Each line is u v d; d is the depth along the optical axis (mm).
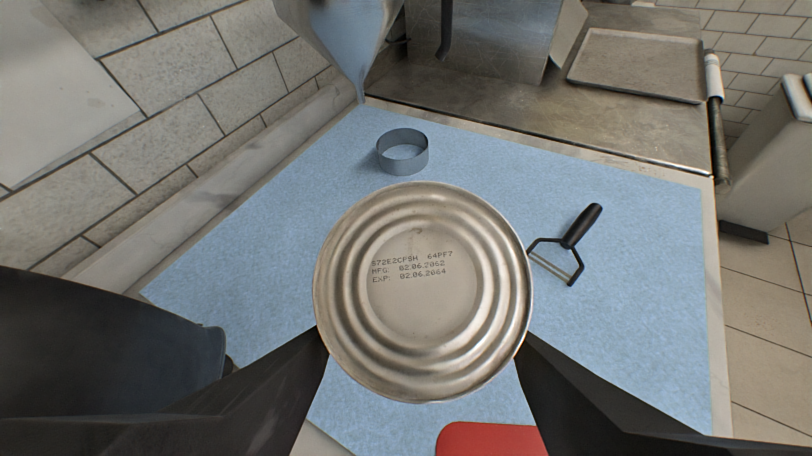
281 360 87
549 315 344
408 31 728
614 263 381
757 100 1406
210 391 72
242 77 480
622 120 576
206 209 462
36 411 143
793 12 1177
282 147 548
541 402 93
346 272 106
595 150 538
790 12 1181
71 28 309
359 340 99
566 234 392
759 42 1275
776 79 1328
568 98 635
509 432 277
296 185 510
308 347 98
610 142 537
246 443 71
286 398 87
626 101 615
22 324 150
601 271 375
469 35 667
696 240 396
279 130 530
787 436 960
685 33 800
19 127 300
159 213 408
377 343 99
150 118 393
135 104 375
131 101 369
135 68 363
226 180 474
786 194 1260
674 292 353
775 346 1125
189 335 234
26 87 296
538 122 588
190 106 429
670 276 365
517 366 110
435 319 100
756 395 1033
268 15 482
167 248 431
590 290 360
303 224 454
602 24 871
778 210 1320
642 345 318
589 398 72
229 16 433
